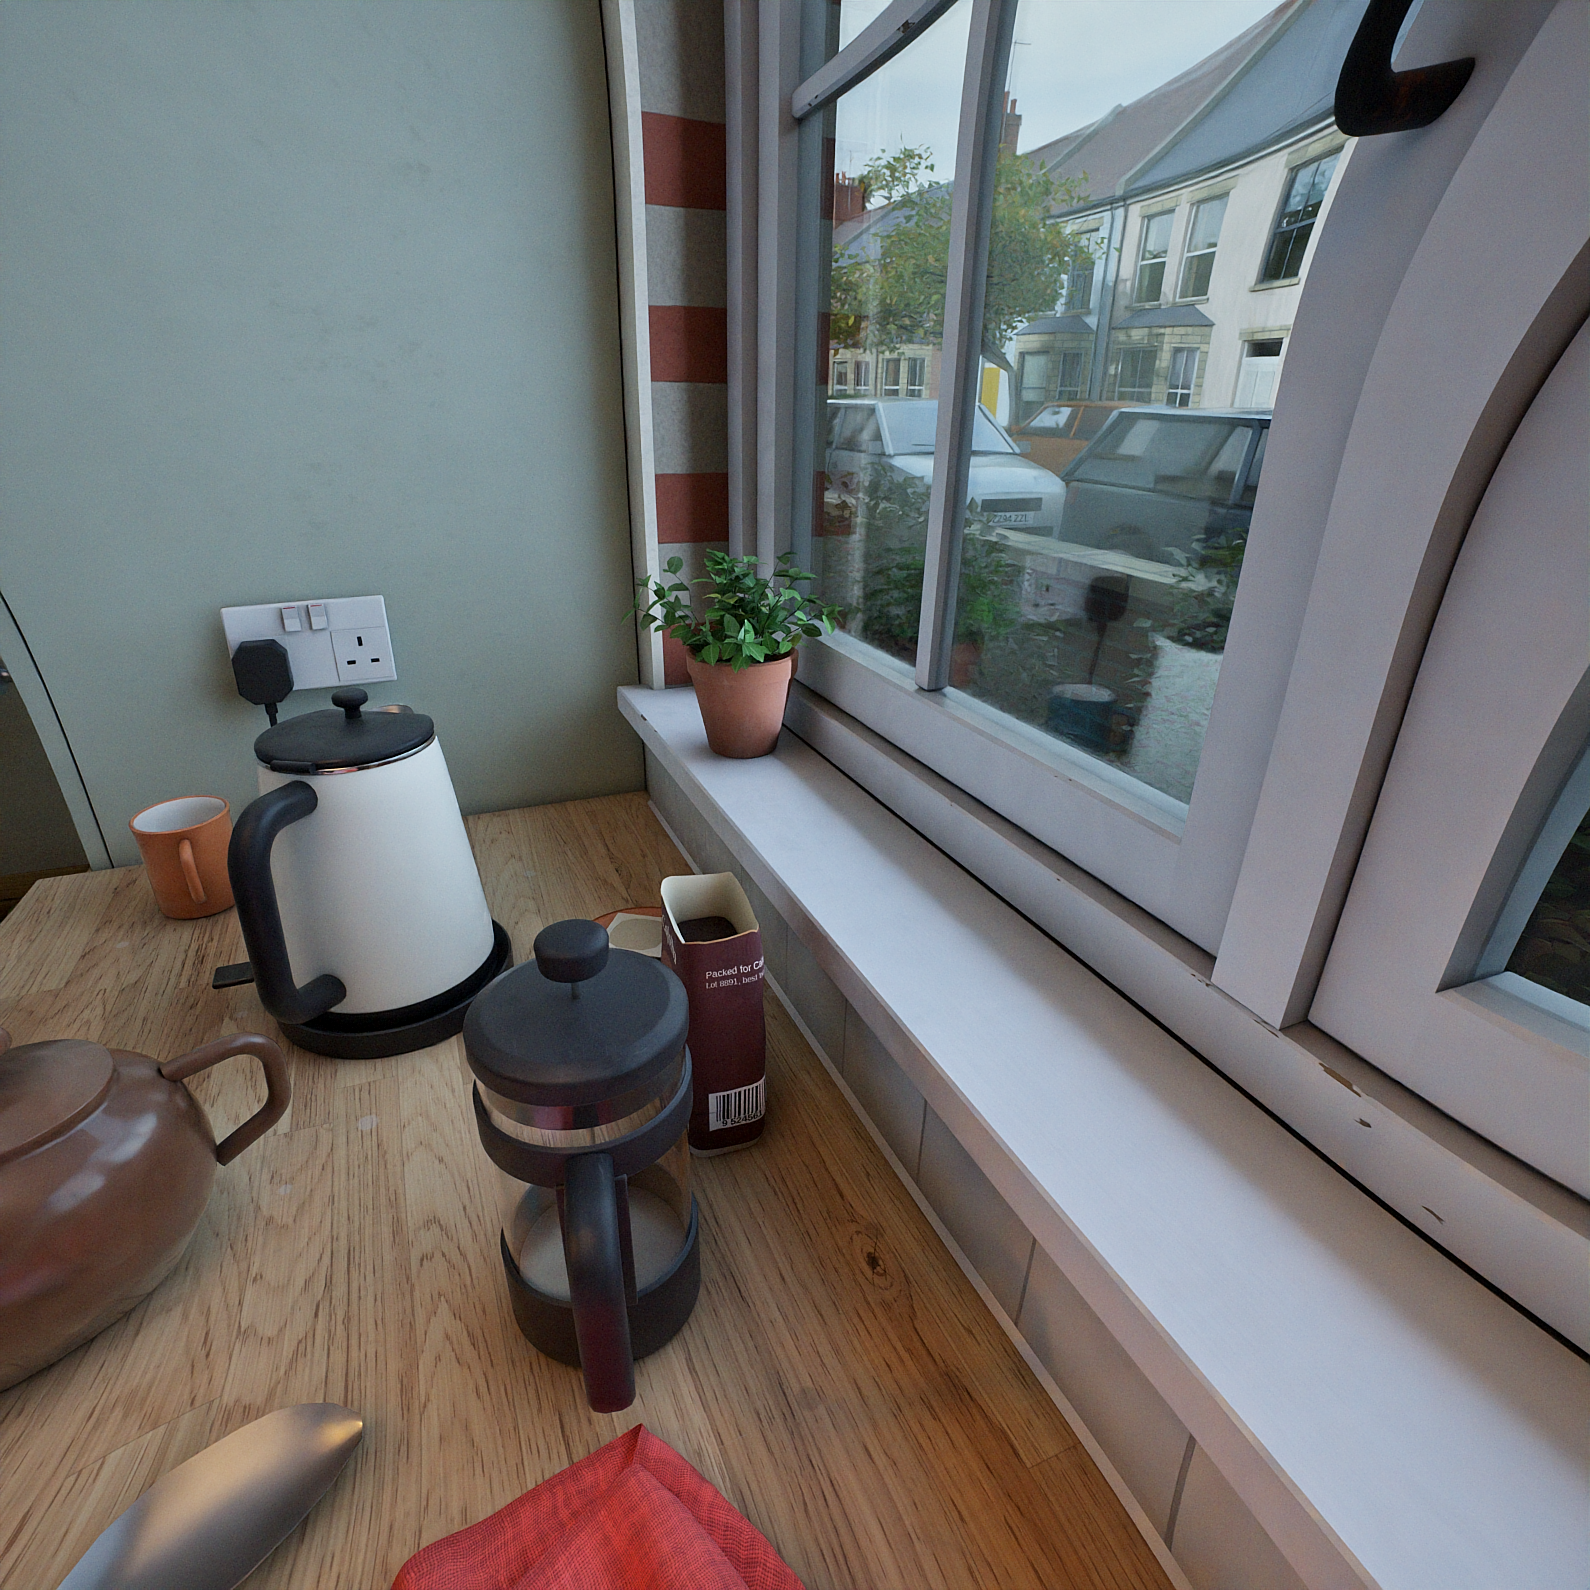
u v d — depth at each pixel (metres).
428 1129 0.577
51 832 2.308
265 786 0.589
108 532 0.780
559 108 0.783
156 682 0.840
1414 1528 0.267
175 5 0.700
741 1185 0.540
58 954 0.747
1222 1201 0.359
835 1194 0.535
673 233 0.806
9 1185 0.400
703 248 0.821
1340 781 0.348
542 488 0.907
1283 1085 0.395
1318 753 0.355
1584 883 1.459
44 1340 0.417
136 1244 0.426
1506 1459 0.285
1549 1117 0.315
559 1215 0.380
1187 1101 0.412
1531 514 0.291
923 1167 0.522
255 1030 0.662
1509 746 0.303
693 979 0.500
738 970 0.505
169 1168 0.440
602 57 0.782
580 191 0.813
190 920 0.798
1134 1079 0.425
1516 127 0.285
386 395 0.820
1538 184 0.280
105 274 0.724
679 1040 0.386
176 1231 0.446
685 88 0.765
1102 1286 0.335
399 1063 0.634
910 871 0.609
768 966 0.730
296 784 0.569
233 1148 0.507
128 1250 0.424
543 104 0.778
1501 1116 0.326
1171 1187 0.366
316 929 0.610
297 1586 0.365
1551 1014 0.325
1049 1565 0.364
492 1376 0.428
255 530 0.823
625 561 0.968
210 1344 0.443
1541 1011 0.326
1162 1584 0.364
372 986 0.626
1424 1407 0.292
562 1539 0.360
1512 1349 0.312
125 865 0.894
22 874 2.263
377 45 0.732
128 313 0.734
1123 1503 0.382
